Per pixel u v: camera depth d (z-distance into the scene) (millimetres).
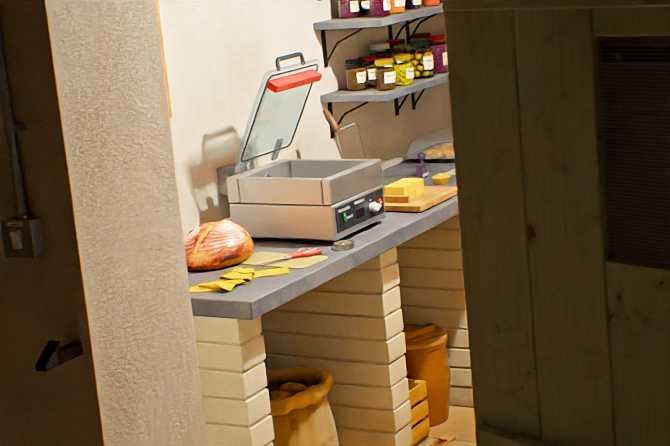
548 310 2168
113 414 2943
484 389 2316
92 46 2857
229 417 3801
